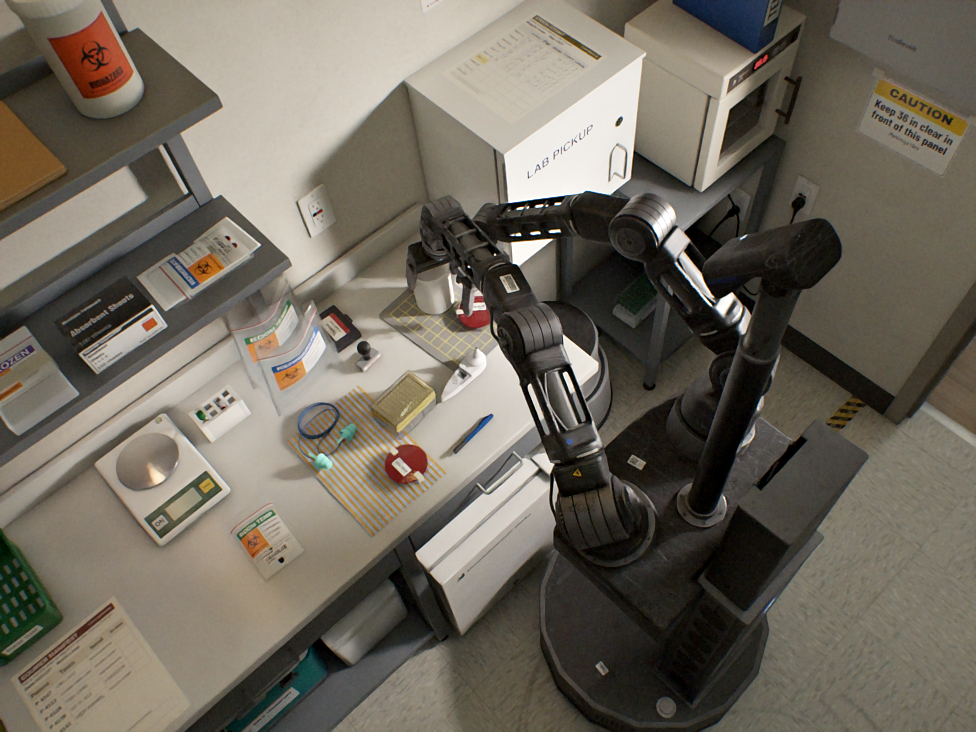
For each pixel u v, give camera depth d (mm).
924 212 2083
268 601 1569
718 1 1875
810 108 2146
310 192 1727
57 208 1361
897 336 2421
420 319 1889
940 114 1886
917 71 1756
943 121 1891
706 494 1418
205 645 1534
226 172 1551
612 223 1397
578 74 1700
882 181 2119
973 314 2152
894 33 1742
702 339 1442
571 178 1835
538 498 2088
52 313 1380
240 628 1546
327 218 1806
